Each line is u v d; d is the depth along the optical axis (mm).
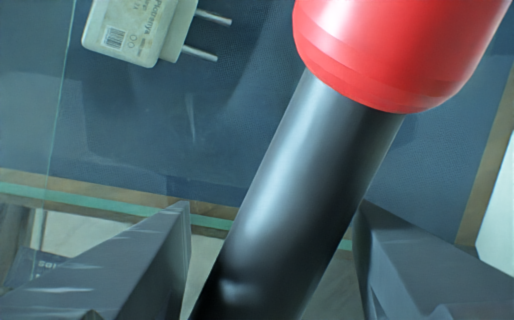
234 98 615
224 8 593
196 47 602
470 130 626
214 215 646
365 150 185
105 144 624
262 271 193
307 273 194
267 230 191
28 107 614
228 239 198
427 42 171
